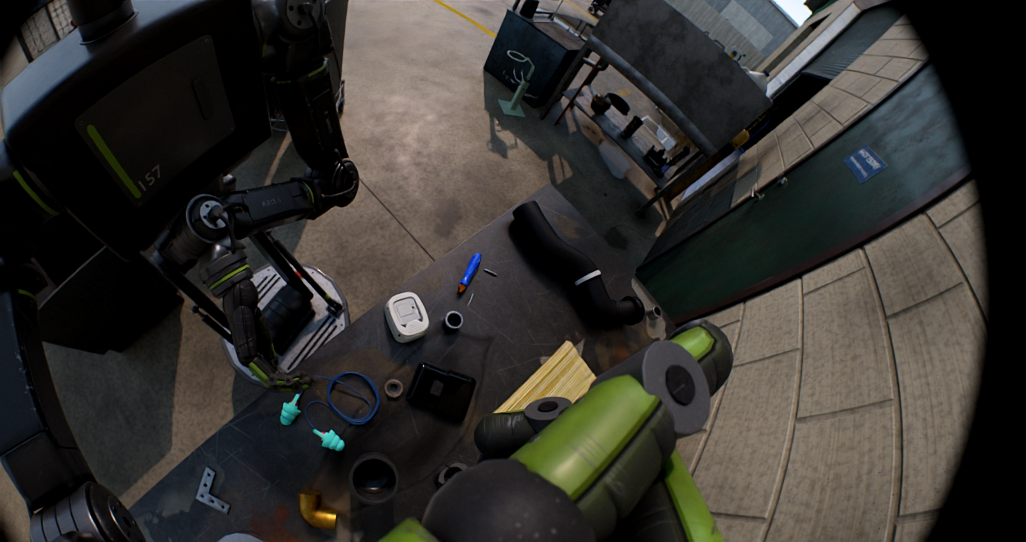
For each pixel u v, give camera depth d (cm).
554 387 60.1
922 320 19.7
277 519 37.9
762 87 116.5
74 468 11.2
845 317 38.8
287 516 38.7
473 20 296.9
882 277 32.7
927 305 19.4
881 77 50.8
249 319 31.7
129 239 25.2
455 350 57.7
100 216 19.8
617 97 269.7
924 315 19.6
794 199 85.4
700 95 146.6
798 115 132.8
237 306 31.1
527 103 247.4
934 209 21.0
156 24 13.9
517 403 56.3
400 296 54.8
